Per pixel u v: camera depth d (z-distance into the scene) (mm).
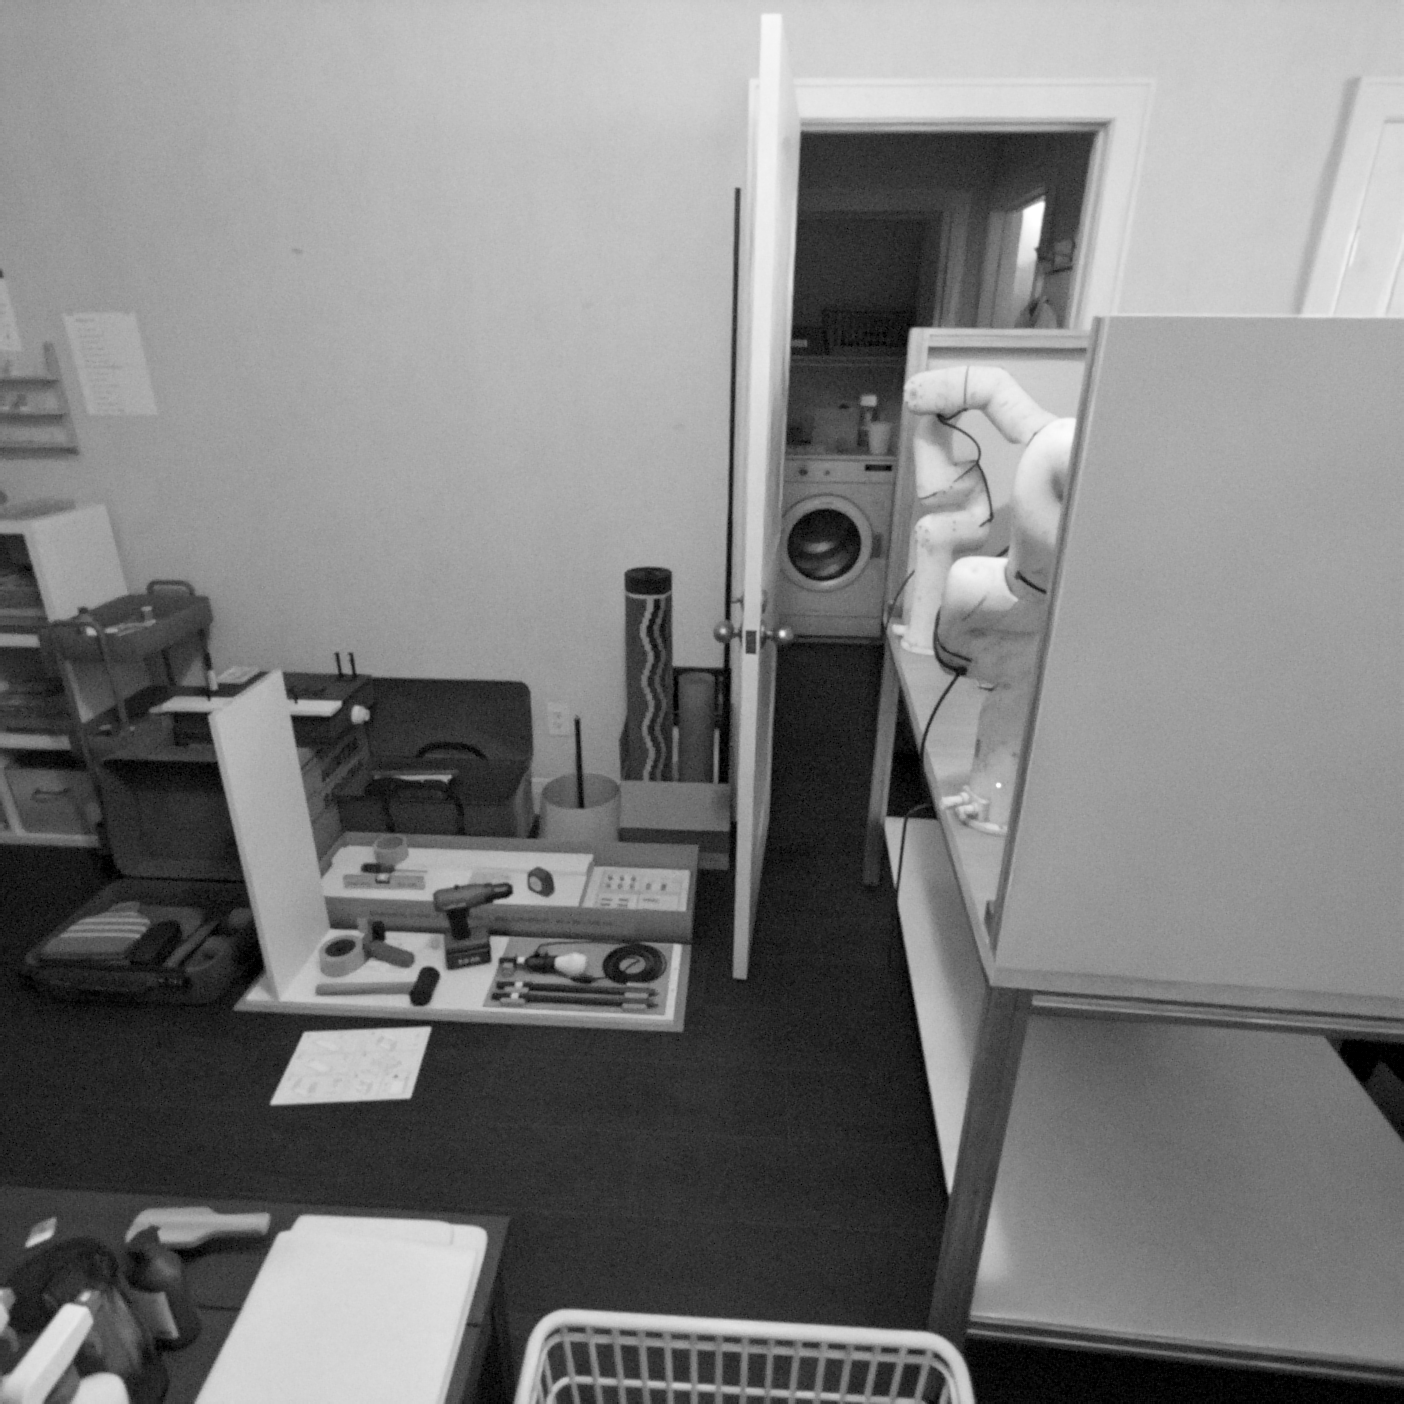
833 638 4818
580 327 2428
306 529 2695
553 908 2373
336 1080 1941
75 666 2578
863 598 4710
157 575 2781
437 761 2938
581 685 2845
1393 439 757
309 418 2565
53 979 2145
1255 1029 1026
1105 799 916
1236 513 794
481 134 2263
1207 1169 1489
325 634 2827
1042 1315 1264
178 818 2521
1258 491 785
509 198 2316
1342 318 727
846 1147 1794
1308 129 2159
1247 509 792
